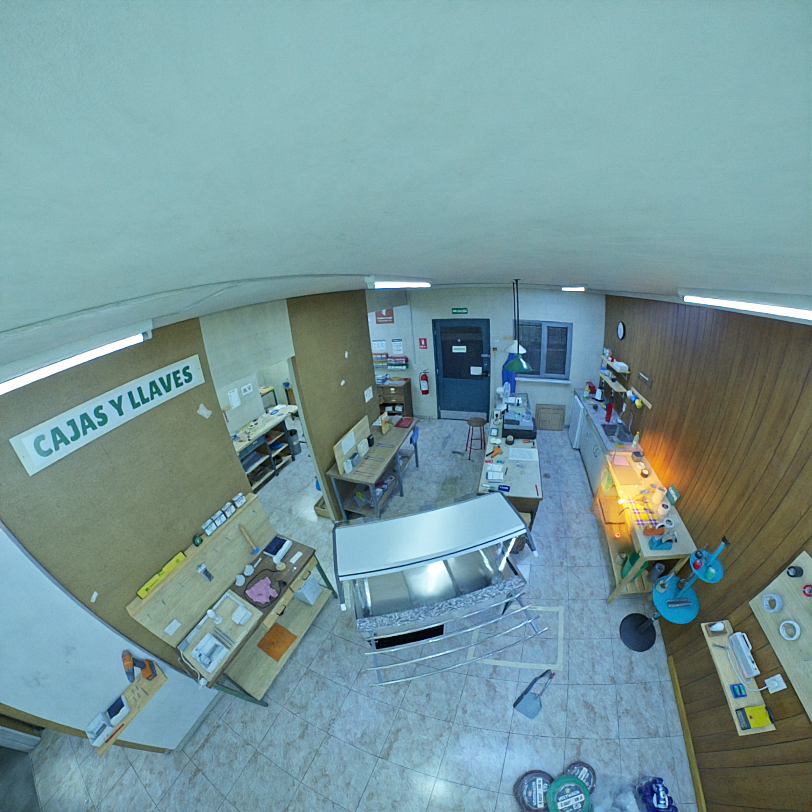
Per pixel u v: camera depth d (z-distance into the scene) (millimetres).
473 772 715
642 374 2570
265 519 1983
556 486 3468
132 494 1006
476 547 1378
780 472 585
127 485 982
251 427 4161
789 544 430
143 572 969
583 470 3652
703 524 1180
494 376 5075
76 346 446
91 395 792
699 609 907
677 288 991
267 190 176
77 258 119
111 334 563
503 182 207
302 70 56
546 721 935
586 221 295
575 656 1346
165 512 1209
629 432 2797
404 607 1544
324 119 97
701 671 623
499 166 171
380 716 1165
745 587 614
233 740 814
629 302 2788
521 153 142
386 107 93
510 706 1120
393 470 3860
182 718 758
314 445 2818
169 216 148
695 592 1018
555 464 3935
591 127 88
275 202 208
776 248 123
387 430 3795
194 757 603
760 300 403
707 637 632
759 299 406
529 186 209
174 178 101
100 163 53
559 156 135
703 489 1275
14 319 126
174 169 93
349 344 3326
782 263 149
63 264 112
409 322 5224
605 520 2381
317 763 787
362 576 1269
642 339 2534
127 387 992
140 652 732
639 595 1614
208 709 965
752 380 844
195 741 712
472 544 1390
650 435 2331
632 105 57
